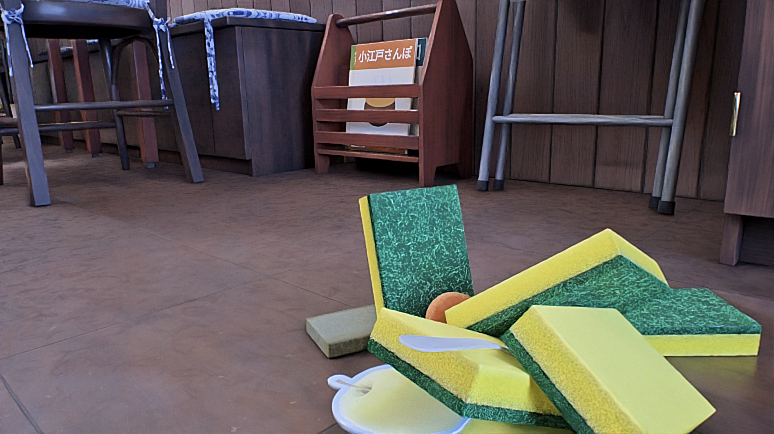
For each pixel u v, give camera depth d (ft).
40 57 8.305
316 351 1.625
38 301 2.079
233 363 1.565
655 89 3.630
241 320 1.861
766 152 2.062
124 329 1.811
